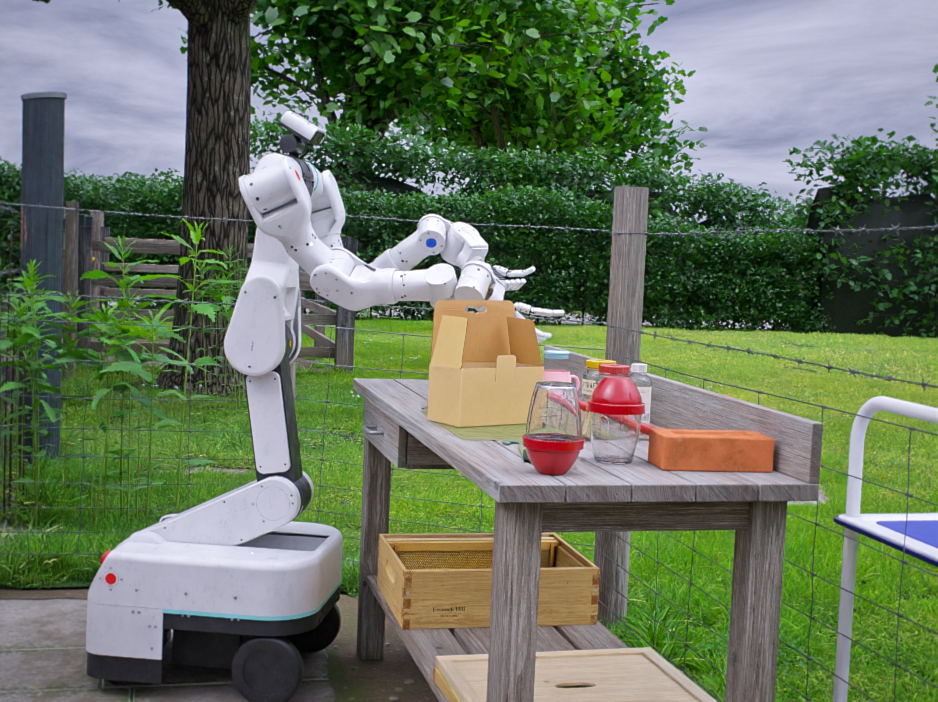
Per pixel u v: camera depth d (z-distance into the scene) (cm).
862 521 270.3
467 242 350.6
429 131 4572.0
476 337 298.7
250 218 1868.2
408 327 1761.1
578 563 341.2
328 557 348.1
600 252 1982.6
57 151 642.6
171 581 330.3
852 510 274.5
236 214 975.7
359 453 720.0
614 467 241.1
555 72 4022.0
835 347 1690.9
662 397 299.4
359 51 2842.9
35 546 470.5
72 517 519.2
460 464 246.2
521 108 4584.0
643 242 400.9
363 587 370.2
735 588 243.2
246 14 956.2
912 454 793.6
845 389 1168.9
